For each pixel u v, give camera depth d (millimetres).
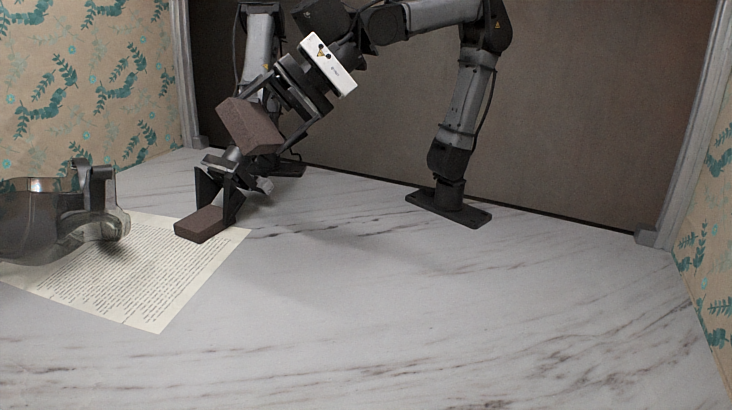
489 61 712
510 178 1904
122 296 552
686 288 606
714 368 439
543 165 1811
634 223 1724
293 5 1989
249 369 453
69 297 537
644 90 1489
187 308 542
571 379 446
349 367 465
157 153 1106
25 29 670
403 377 453
